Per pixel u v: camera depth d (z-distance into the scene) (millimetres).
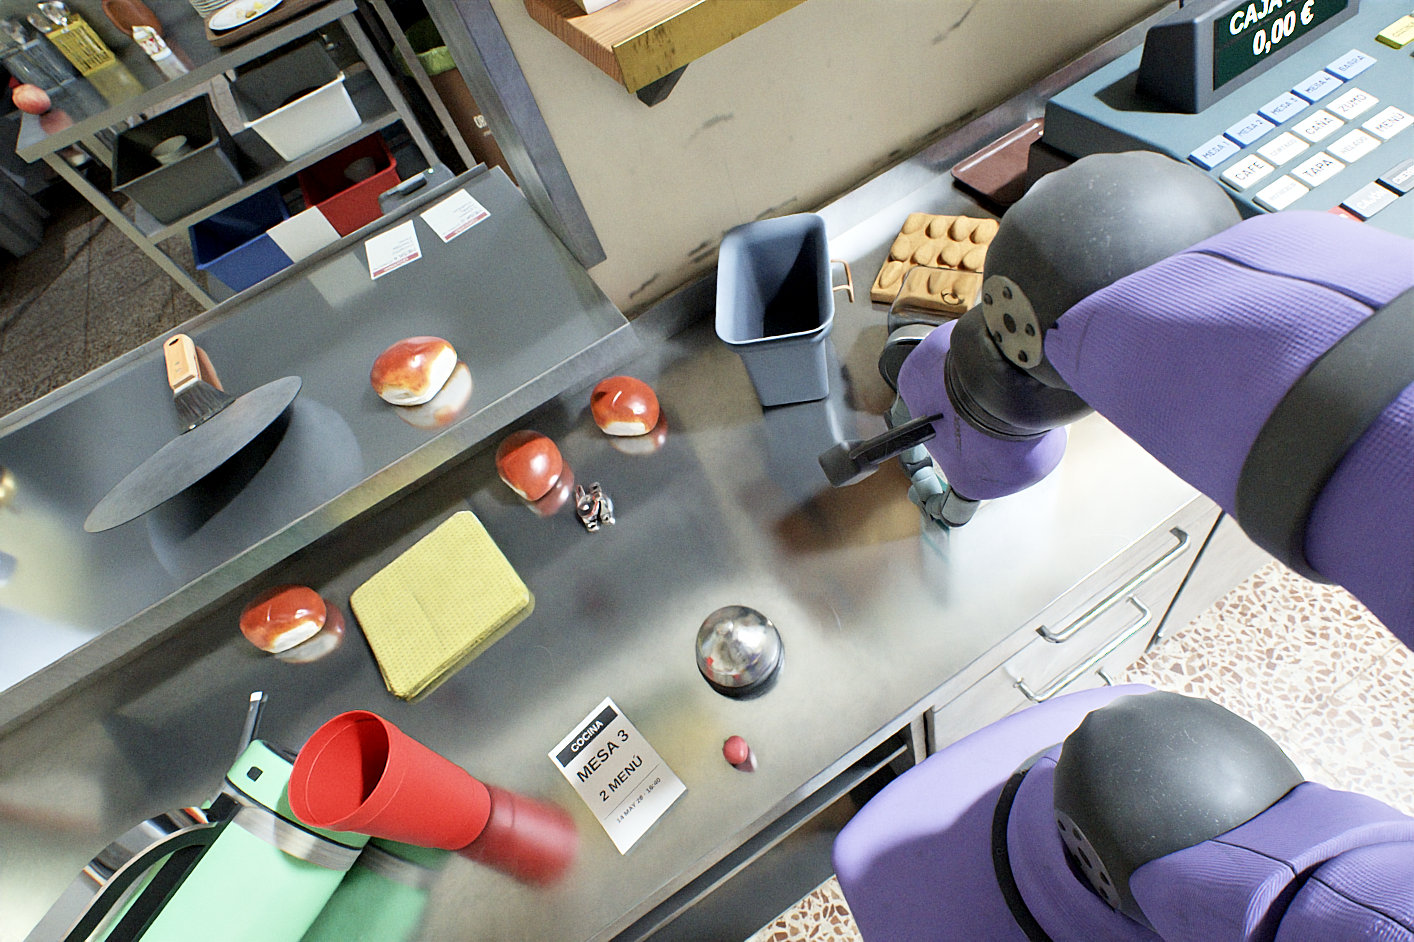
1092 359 203
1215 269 177
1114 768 353
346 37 3077
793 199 1036
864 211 1089
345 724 612
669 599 805
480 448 1004
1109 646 974
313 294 1032
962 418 331
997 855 526
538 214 1016
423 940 660
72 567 814
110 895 547
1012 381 260
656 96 777
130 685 910
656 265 990
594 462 946
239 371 963
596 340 831
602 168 864
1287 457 152
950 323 366
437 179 1298
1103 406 207
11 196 4034
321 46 2865
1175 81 811
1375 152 753
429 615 846
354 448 821
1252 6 778
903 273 990
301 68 2940
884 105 1014
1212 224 205
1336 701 1377
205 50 2466
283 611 859
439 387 841
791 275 971
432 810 624
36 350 3337
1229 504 175
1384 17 836
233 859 604
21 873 794
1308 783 334
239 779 639
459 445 822
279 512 789
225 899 593
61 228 4082
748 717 709
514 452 913
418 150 3290
